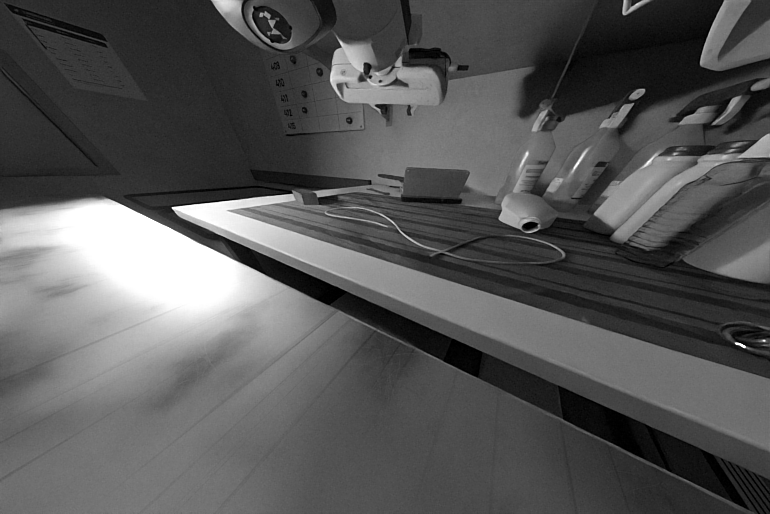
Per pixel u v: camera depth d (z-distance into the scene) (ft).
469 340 0.437
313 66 2.493
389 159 2.764
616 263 0.719
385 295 0.512
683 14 1.023
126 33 2.817
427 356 0.238
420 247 0.794
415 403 0.191
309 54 1.547
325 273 0.626
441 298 0.499
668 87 1.356
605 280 0.605
